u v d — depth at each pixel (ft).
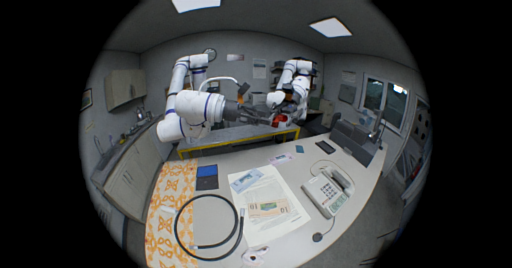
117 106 1.676
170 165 1.517
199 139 3.372
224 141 3.421
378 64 2.242
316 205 0.955
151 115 4.143
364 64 3.465
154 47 2.849
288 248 0.560
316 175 1.438
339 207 0.751
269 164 1.724
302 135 8.738
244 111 1.095
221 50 5.008
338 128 2.107
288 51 6.154
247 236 0.718
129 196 1.295
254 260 0.424
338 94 7.034
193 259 0.334
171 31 2.354
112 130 1.539
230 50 5.183
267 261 0.444
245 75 6.369
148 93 4.343
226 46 4.953
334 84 7.126
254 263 0.398
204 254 0.439
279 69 6.717
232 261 0.431
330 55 6.208
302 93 1.371
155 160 4.070
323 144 2.190
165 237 0.429
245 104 6.570
